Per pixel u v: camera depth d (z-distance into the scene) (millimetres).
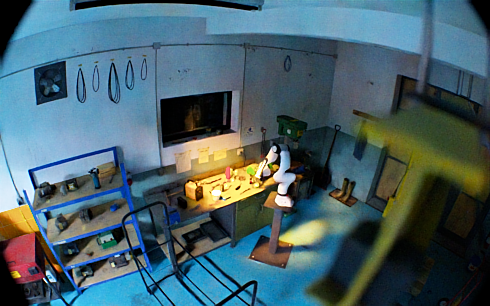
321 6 1381
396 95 3696
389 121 132
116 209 2420
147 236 3100
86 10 1166
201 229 3393
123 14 1695
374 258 129
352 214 4183
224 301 1299
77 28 1622
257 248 3362
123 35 1988
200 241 3168
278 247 3399
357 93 4155
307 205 4413
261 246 3403
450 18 679
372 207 4385
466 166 80
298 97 4015
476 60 723
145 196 2841
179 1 1116
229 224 3317
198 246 3077
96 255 2183
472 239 2830
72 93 1866
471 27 624
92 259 2118
